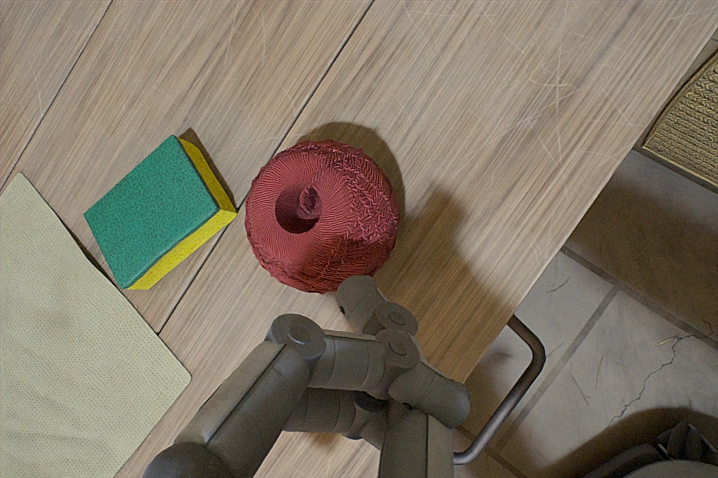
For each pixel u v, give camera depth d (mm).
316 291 249
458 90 269
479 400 1006
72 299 331
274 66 305
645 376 922
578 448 943
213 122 314
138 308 317
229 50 317
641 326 932
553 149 251
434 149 269
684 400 899
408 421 152
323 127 291
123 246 297
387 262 271
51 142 355
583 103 249
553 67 255
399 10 284
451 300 258
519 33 262
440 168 267
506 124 259
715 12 235
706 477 691
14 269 351
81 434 318
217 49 319
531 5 262
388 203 230
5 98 374
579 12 254
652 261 938
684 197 933
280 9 308
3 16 384
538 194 251
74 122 350
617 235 961
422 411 155
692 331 906
